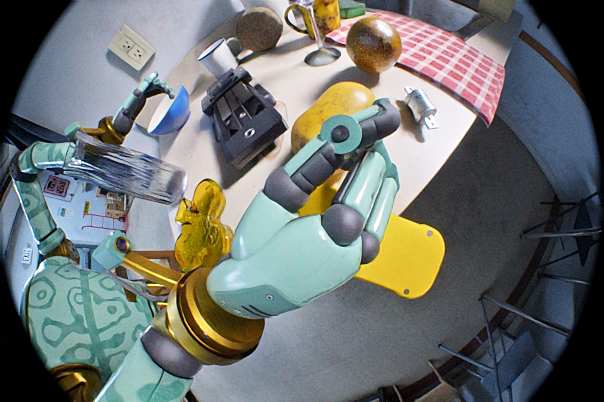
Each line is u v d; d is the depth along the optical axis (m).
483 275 0.589
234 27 0.264
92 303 0.088
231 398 0.914
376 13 0.188
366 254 0.052
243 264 0.055
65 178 1.267
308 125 0.117
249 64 0.278
